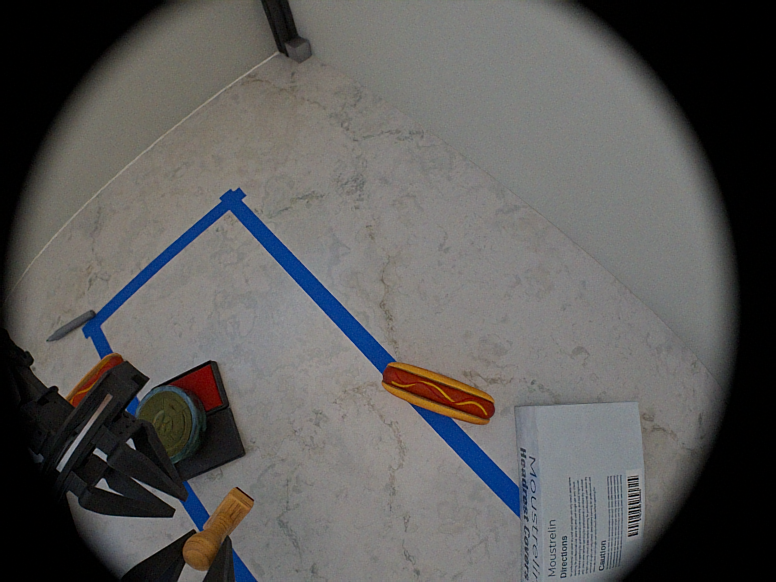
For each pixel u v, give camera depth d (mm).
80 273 549
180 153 602
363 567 377
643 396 399
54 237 585
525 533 353
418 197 517
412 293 473
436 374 412
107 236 565
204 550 231
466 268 475
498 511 381
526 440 366
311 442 428
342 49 558
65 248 572
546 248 472
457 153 535
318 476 415
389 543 383
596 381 412
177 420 415
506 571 359
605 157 335
